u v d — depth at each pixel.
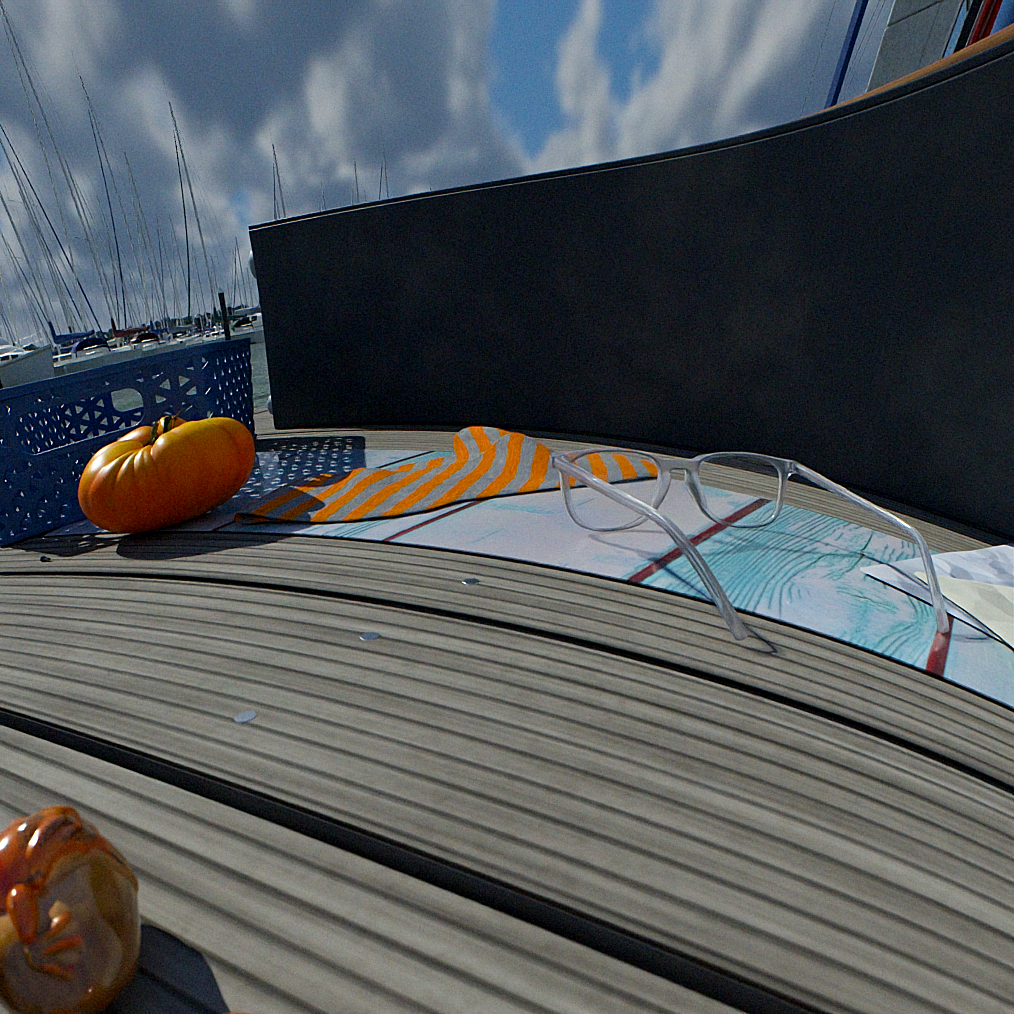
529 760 0.210
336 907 0.174
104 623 0.307
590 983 0.157
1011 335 0.356
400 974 0.160
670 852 0.183
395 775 0.207
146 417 0.428
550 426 0.566
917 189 0.341
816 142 0.348
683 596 0.291
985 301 0.353
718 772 0.205
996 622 0.288
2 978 0.137
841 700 0.234
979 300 0.354
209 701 0.243
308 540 0.360
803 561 0.327
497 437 0.449
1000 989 0.152
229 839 0.192
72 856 0.146
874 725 0.226
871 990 0.153
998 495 0.415
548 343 0.506
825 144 0.347
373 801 0.199
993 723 0.231
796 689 0.238
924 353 0.381
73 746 0.247
